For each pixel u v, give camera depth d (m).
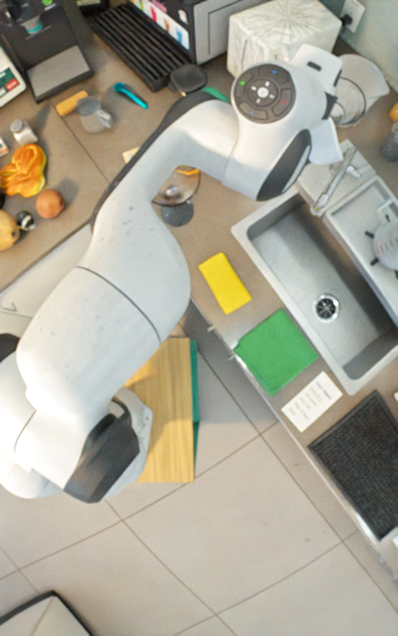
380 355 0.986
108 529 1.782
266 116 0.388
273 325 0.961
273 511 1.766
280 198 1.006
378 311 1.163
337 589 1.682
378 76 0.855
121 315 0.335
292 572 1.712
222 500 1.785
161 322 0.361
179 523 1.777
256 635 1.665
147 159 0.439
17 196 1.037
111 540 1.774
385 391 0.940
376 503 0.900
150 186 0.448
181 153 0.488
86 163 1.039
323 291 1.177
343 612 1.661
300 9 0.815
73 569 1.753
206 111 0.463
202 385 1.855
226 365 1.861
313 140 0.562
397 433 0.918
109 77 1.072
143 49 1.076
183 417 1.032
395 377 0.943
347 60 0.869
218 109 0.464
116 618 1.705
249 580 1.717
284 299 0.976
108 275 0.343
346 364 1.147
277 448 1.806
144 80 1.036
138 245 0.362
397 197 0.997
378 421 0.924
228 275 0.982
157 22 0.991
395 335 1.038
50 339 0.320
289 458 1.797
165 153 0.454
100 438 0.353
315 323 1.167
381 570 1.683
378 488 0.906
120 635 1.690
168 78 1.024
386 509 0.896
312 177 0.962
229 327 0.975
